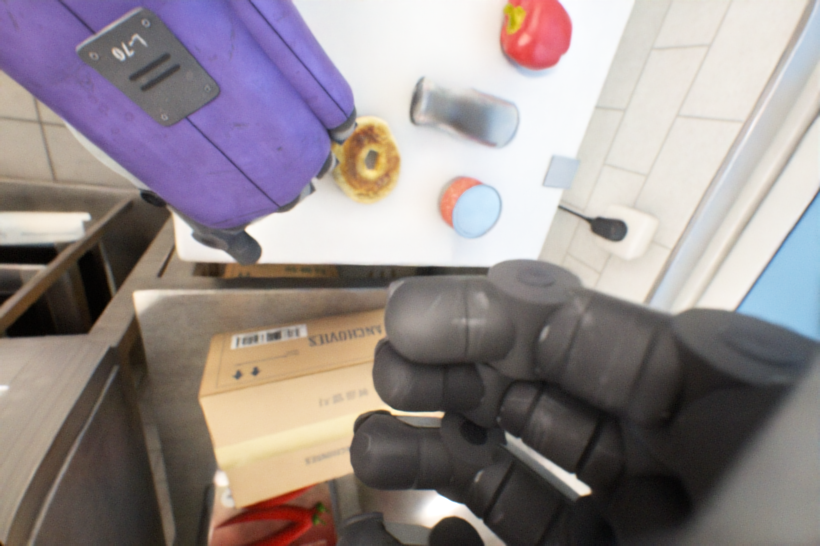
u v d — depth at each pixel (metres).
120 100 0.152
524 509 0.102
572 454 0.093
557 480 0.111
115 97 0.150
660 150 0.591
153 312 0.453
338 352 0.481
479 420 0.114
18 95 0.908
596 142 0.707
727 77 0.507
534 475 0.109
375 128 0.424
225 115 0.176
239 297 0.486
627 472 0.087
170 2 0.136
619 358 0.072
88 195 0.935
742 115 0.490
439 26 0.417
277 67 0.182
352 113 0.230
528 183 0.574
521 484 0.106
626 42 0.651
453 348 0.086
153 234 1.033
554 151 0.563
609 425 0.091
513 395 0.102
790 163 0.505
